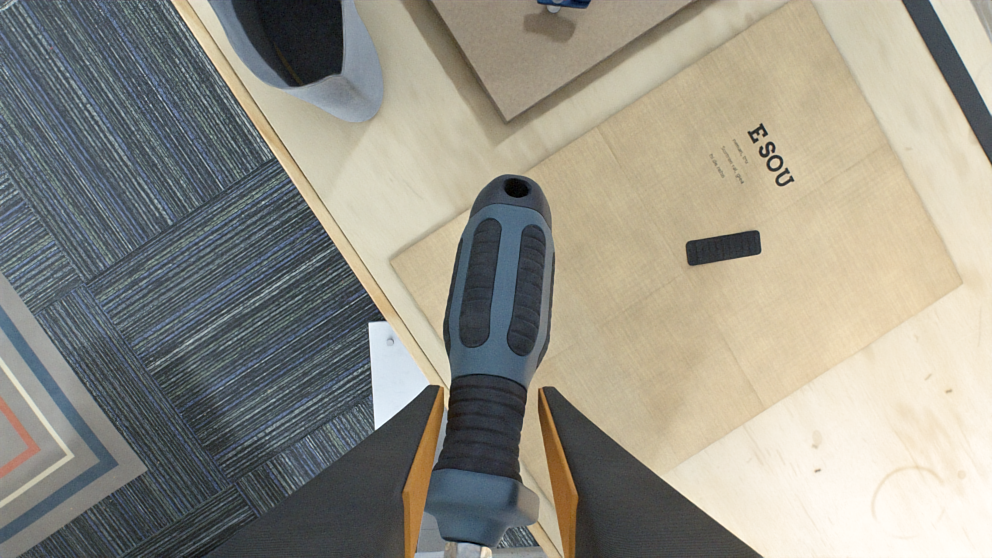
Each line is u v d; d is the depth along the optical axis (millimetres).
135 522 1383
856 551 518
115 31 1264
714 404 495
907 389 503
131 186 1300
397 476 96
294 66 458
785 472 508
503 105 449
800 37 465
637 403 493
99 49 1267
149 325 1334
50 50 1264
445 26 449
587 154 469
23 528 1374
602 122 471
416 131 467
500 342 150
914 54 473
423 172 471
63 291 1320
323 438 1376
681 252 480
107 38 1265
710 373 492
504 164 472
